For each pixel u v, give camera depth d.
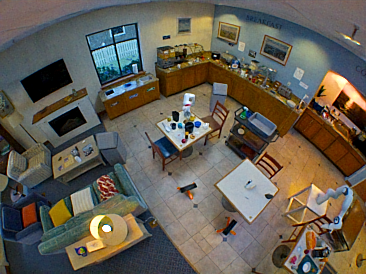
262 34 2.941
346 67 1.626
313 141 3.144
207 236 2.035
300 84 2.810
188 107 2.364
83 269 1.481
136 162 2.932
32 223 1.431
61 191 2.364
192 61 4.211
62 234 1.222
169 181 2.687
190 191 2.564
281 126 3.296
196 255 1.831
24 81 1.860
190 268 1.689
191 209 2.346
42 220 1.447
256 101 3.634
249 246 1.869
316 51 2.061
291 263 1.071
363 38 0.195
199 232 2.083
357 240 1.309
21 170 1.926
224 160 2.994
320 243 1.097
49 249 1.054
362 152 1.908
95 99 3.471
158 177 2.734
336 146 2.536
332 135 2.578
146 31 3.058
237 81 3.840
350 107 2.181
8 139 2.043
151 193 2.521
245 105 4.037
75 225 1.342
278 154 3.079
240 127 2.922
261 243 1.875
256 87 3.418
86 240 1.295
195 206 2.380
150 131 3.486
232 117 3.862
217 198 2.471
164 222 2.190
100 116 3.831
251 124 2.381
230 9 3.165
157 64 3.883
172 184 2.649
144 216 2.240
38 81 2.105
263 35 2.937
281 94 3.127
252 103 3.782
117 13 2.336
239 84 3.844
